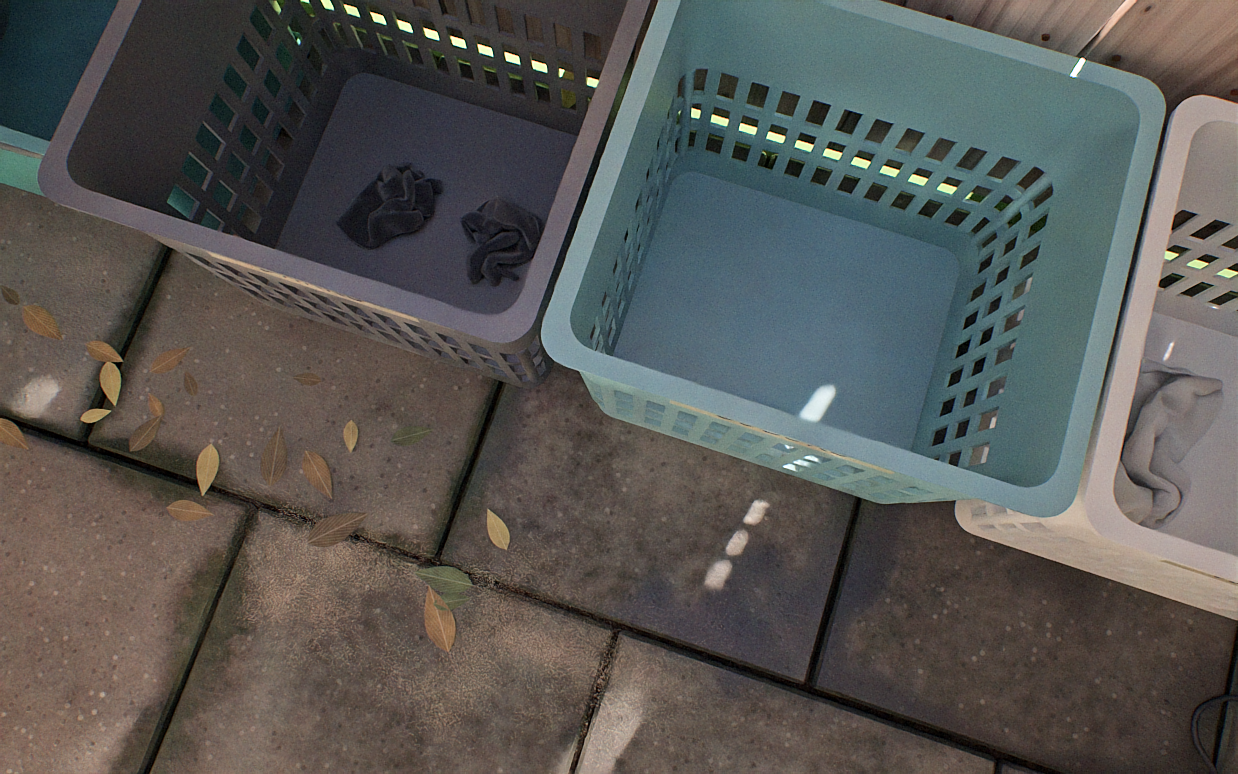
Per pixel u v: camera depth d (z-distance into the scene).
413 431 0.929
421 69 0.956
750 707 0.880
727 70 0.783
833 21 0.681
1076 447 0.604
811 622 0.895
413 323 0.737
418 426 0.929
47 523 0.914
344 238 0.965
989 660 0.887
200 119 0.777
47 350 0.949
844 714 0.878
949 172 0.823
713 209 0.970
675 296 0.952
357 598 0.900
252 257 0.630
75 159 0.653
